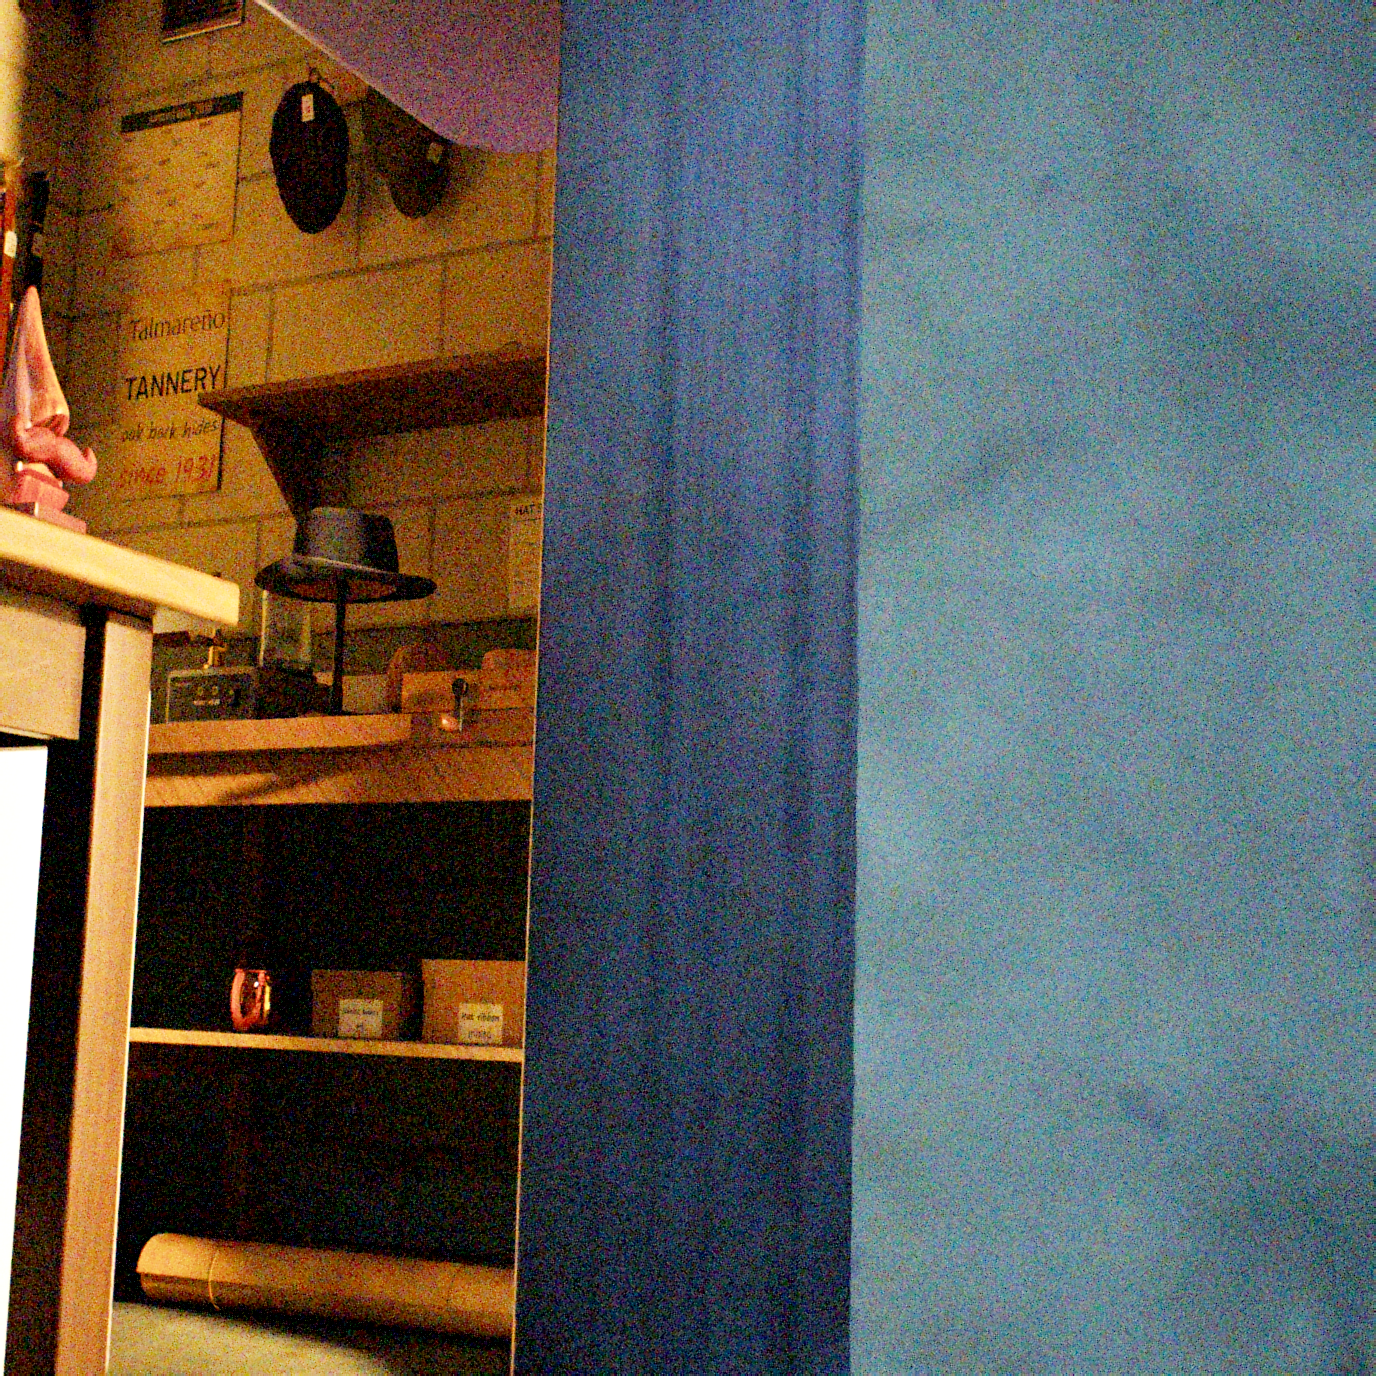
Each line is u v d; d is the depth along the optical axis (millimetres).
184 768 3211
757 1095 718
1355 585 263
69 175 4231
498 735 2877
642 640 771
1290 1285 255
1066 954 275
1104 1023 271
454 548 3663
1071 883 276
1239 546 271
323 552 3113
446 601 3655
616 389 794
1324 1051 257
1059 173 291
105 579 1249
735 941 732
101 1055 1290
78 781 1301
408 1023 3083
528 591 3570
